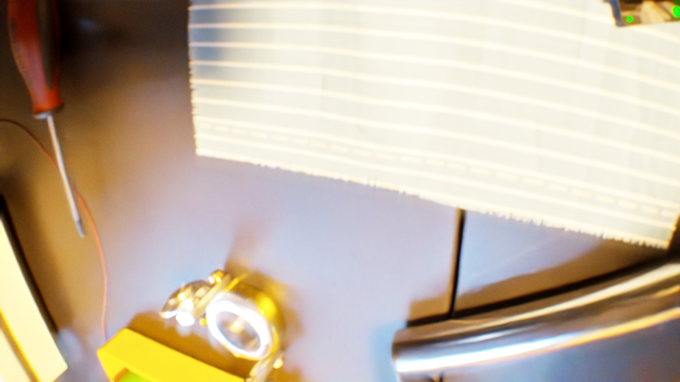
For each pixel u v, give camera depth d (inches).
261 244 7.37
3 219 11.72
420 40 4.91
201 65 6.31
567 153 4.82
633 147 4.42
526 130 4.92
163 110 7.02
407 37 4.92
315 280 7.24
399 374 6.32
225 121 6.56
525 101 4.79
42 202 10.04
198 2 5.87
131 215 8.51
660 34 3.76
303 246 7.03
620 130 4.42
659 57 3.87
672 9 3.53
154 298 9.44
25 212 10.77
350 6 5.01
